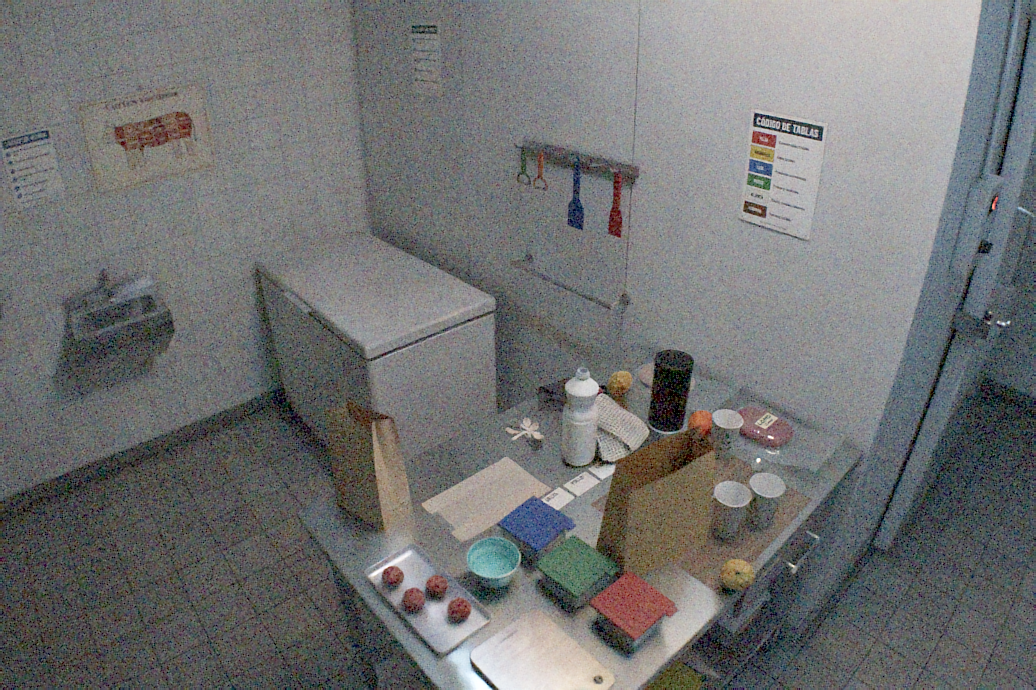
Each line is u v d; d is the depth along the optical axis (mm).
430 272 2698
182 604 2163
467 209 2614
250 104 2672
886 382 1451
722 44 1503
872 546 2346
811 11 1293
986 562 2191
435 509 1423
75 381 2564
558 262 2285
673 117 1702
